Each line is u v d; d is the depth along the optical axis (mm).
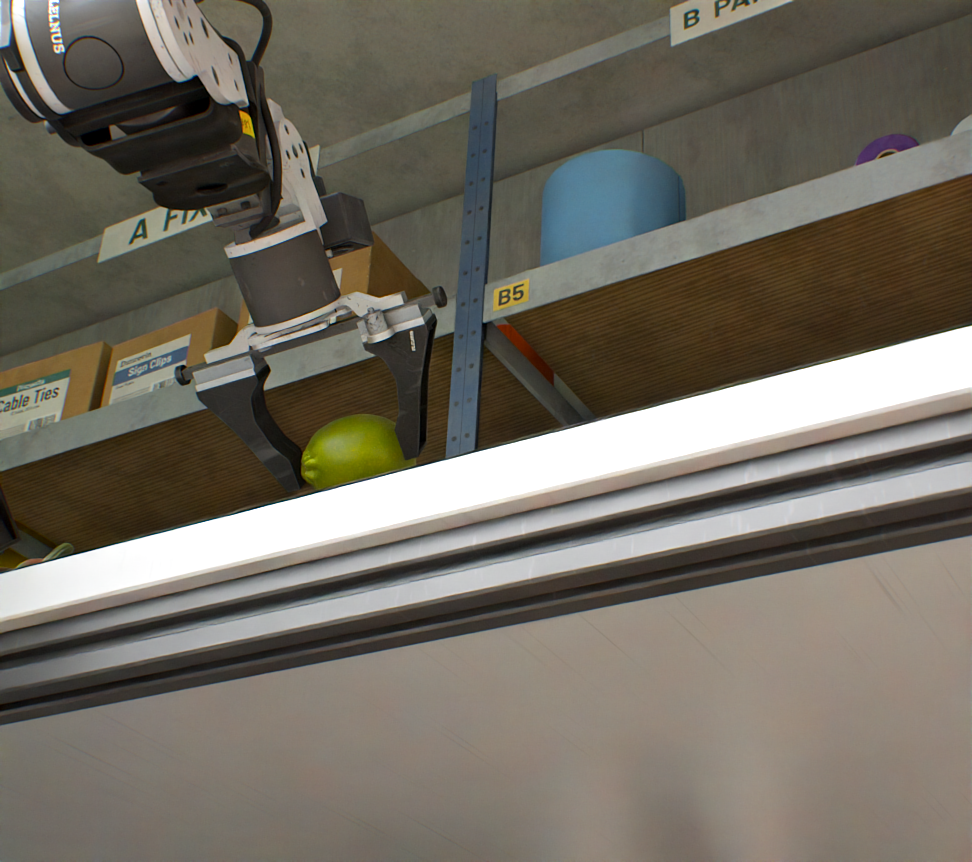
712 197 2513
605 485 631
